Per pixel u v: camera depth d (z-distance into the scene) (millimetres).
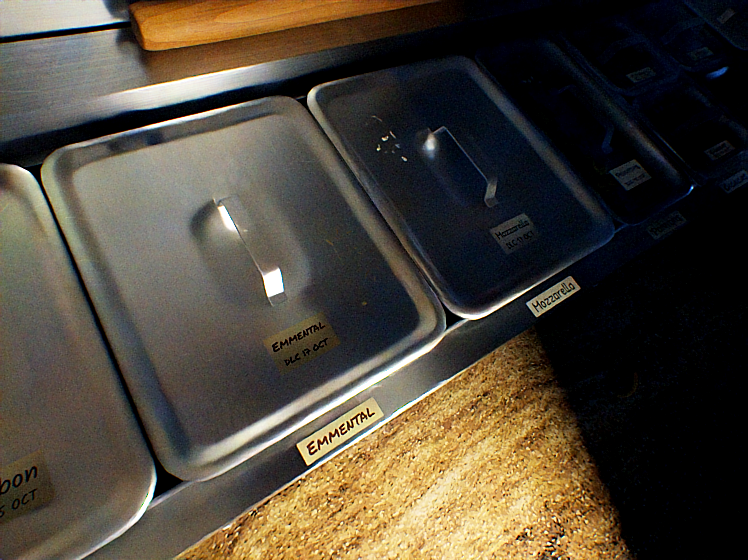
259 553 496
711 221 940
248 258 410
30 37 427
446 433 606
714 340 791
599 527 595
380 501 549
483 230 484
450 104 567
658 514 622
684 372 744
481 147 544
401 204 475
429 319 414
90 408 323
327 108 514
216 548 490
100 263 369
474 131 554
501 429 626
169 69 443
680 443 681
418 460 581
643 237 556
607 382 701
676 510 631
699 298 830
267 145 470
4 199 379
